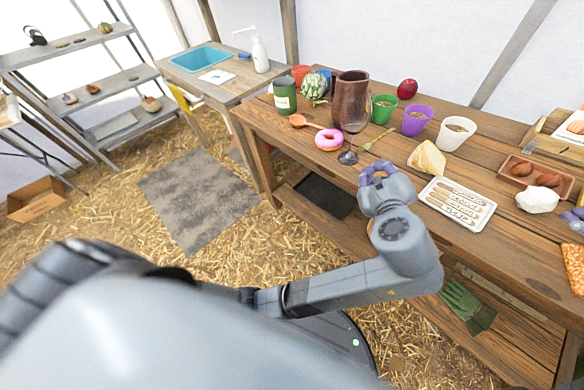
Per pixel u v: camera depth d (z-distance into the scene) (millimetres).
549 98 659
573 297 395
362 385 89
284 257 1339
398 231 287
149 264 211
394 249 275
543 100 670
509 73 687
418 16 760
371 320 1088
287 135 781
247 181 1775
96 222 1661
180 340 103
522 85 683
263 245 1403
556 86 634
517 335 813
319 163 676
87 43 1433
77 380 97
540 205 470
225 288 413
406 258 276
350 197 1278
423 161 575
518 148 634
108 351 103
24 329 161
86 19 1663
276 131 803
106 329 109
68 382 97
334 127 783
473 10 659
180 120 2482
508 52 627
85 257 191
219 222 1543
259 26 1345
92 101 1606
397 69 923
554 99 652
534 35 604
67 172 2085
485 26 662
